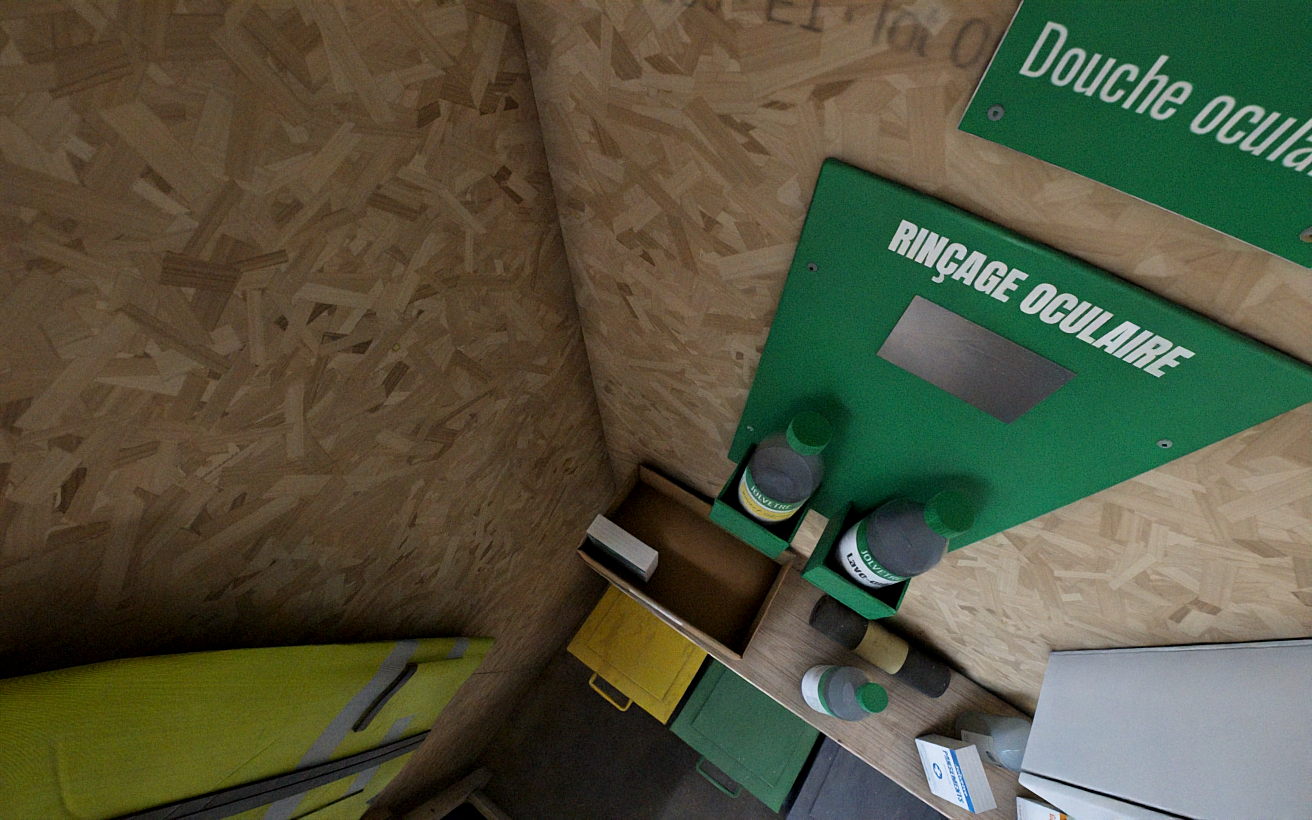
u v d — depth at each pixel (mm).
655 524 789
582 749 1400
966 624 527
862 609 446
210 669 264
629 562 660
